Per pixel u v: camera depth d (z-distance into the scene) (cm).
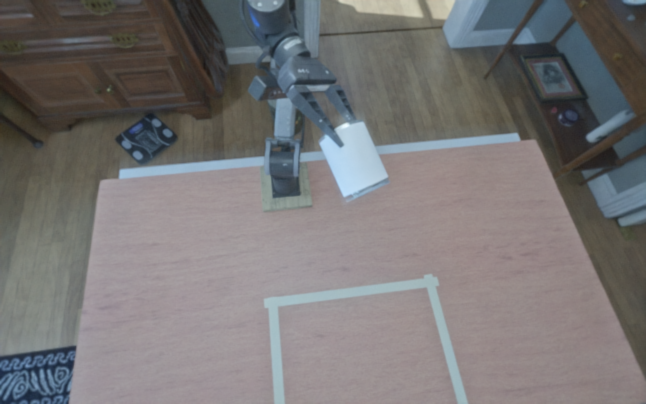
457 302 80.8
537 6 159.1
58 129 176.4
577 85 171.7
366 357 75.1
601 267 161.1
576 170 153.8
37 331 139.8
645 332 149.9
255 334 76.1
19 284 146.9
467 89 202.1
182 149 177.3
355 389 72.5
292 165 75.3
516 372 75.2
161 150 173.8
